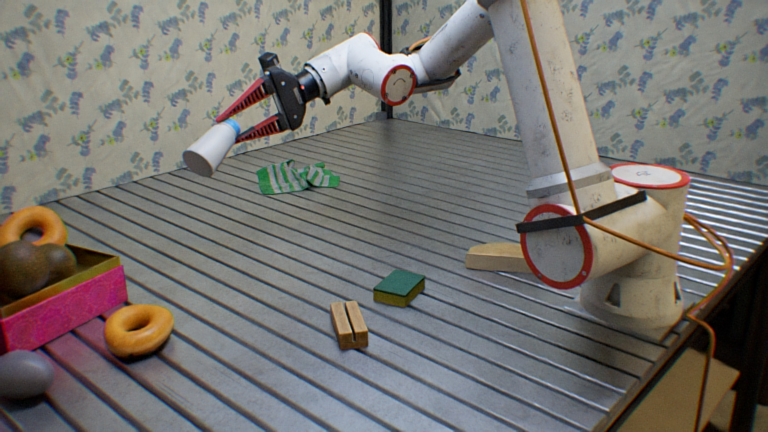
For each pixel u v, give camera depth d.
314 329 1.009
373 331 0.993
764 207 1.464
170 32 1.680
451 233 1.350
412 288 1.070
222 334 0.985
